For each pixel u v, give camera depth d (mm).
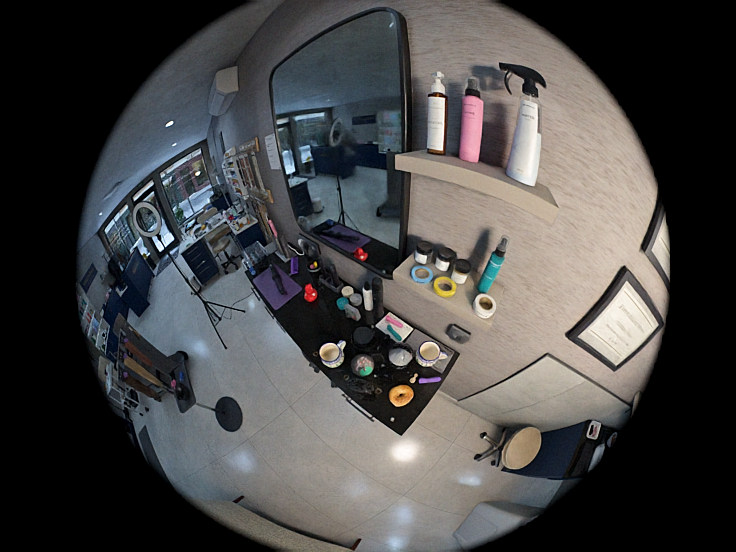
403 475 742
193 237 1777
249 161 1193
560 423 395
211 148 2613
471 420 1011
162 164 2012
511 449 486
